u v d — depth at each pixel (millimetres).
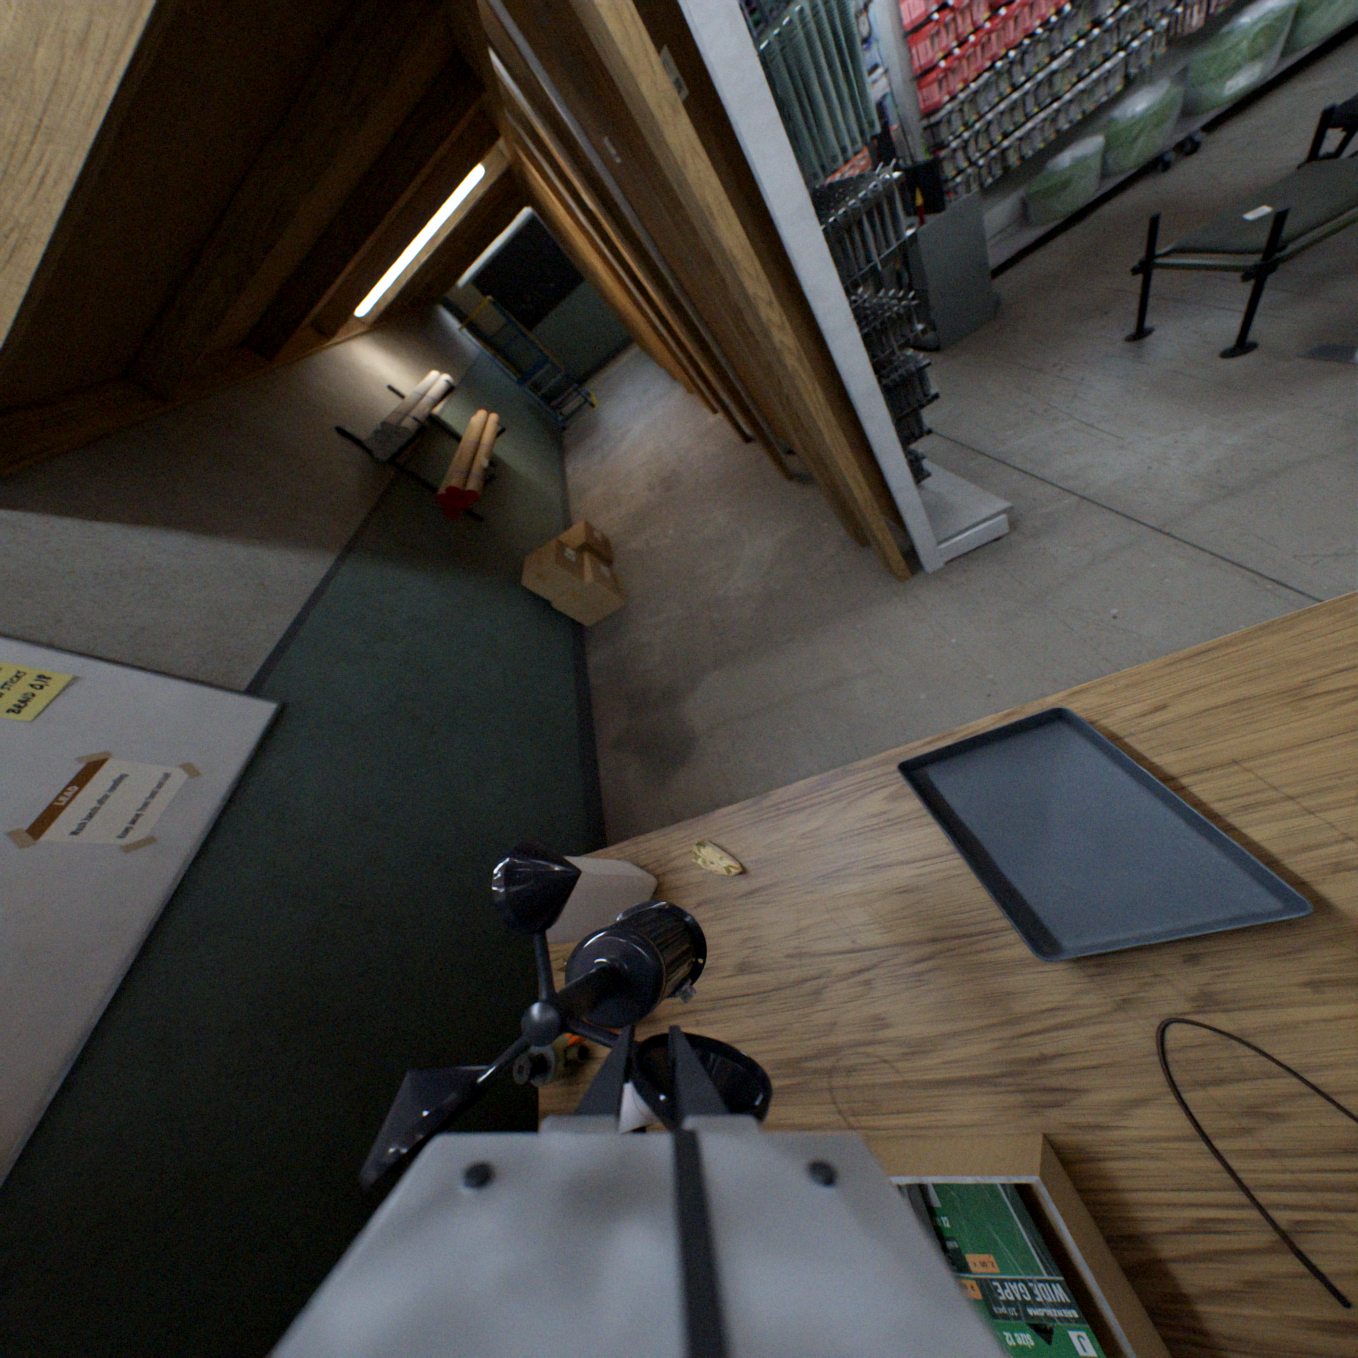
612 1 621
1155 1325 314
